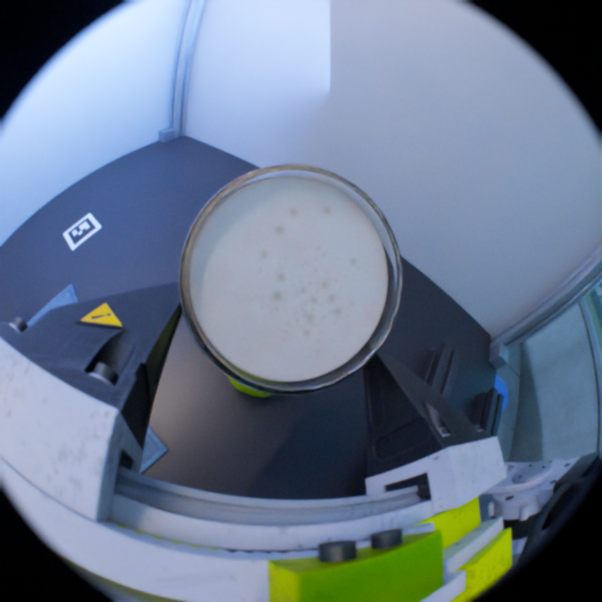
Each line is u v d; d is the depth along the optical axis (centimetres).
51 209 32.7
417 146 32.1
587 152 9.4
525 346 160.0
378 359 10.0
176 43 29.5
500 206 29.0
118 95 31.1
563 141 12.6
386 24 16.9
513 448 106.7
